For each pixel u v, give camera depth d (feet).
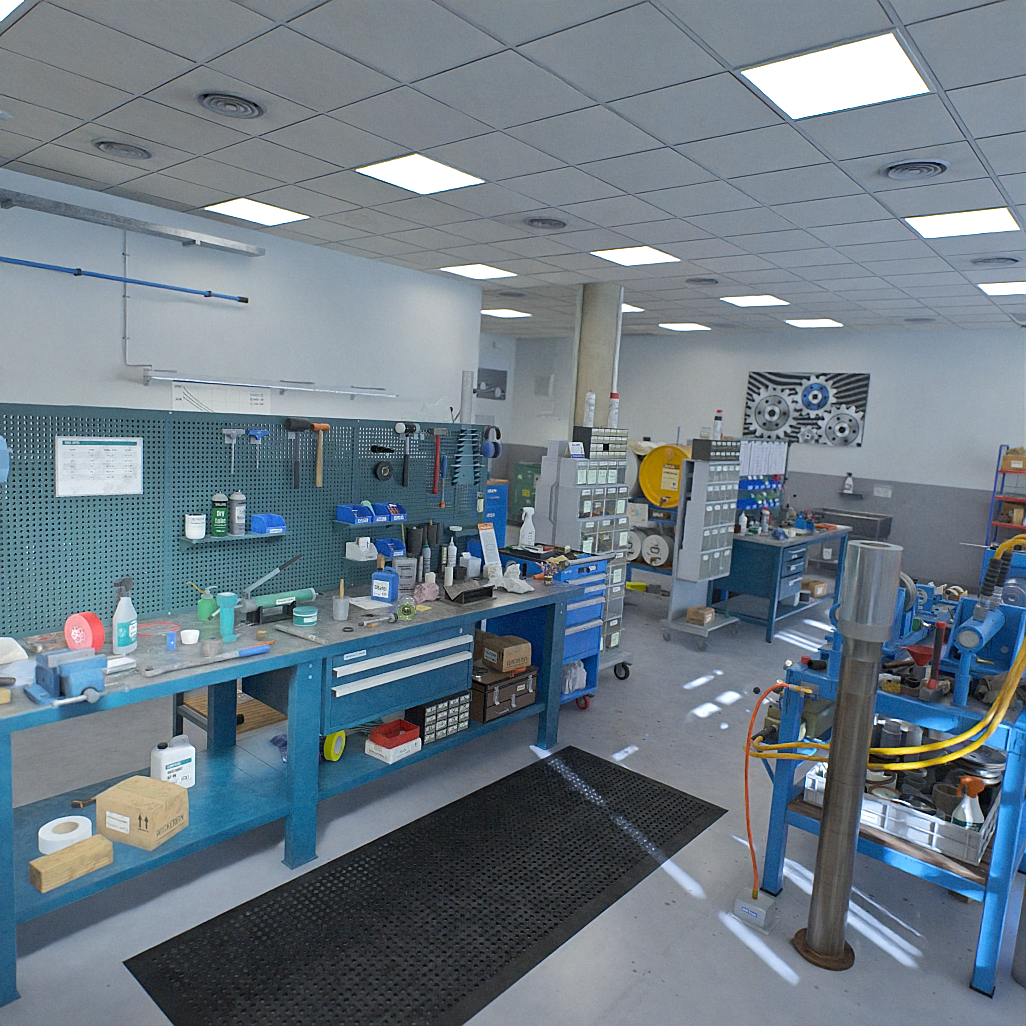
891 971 8.640
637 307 30.004
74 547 9.432
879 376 32.322
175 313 19.300
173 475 10.254
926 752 11.185
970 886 8.414
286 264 21.460
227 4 8.773
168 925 8.628
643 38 8.938
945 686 9.025
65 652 7.384
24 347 16.893
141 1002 7.519
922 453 31.408
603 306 25.191
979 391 29.962
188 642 9.336
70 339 17.566
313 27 9.181
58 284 17.234
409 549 13.507
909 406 31.629
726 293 25.577
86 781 11.655
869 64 9.175
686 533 20.654
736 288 24.549
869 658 8.251
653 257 20.659
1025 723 8.217
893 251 18.349
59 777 11.722
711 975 8.394
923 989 8.390
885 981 8.475
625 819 11.501
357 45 9.570
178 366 19.535
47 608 9.291
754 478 24.426
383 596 11.906
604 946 8.746
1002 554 9.313
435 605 11.935
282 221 19.260
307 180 15.583
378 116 11.882
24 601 9.090
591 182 14.510
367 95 11.128
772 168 13.086
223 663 8.747
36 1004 7.413
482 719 12.633
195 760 10.734
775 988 8.261
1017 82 9.420
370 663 10.271
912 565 31.891
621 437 17.214
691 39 8.893
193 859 9.879
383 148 13.345
